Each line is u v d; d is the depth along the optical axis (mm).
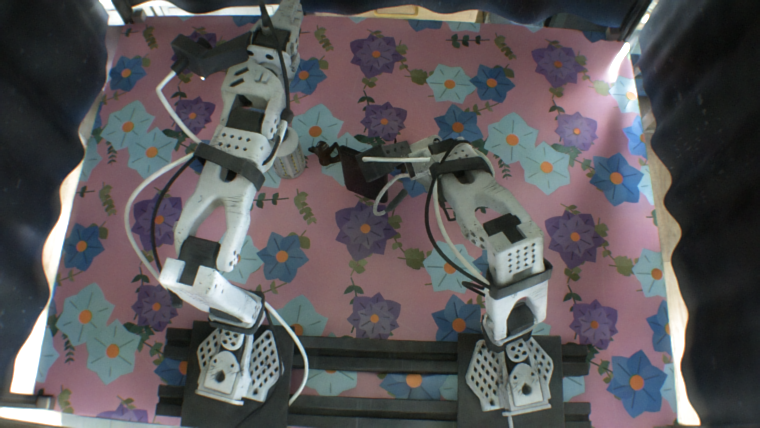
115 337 715
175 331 682
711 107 680
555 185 813
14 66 652
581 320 741
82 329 717
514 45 904
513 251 479
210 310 560
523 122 850
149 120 838
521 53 899
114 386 692
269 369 646
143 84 862
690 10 733
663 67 812
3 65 618
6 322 654
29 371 1548
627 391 707
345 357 677
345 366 673
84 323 721
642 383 711
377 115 848
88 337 714
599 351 726
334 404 656
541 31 917
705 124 704
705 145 722
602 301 751
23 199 687
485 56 894
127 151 817
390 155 639
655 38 842
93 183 797
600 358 722
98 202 786
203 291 445
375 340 686
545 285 531
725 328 637
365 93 862
